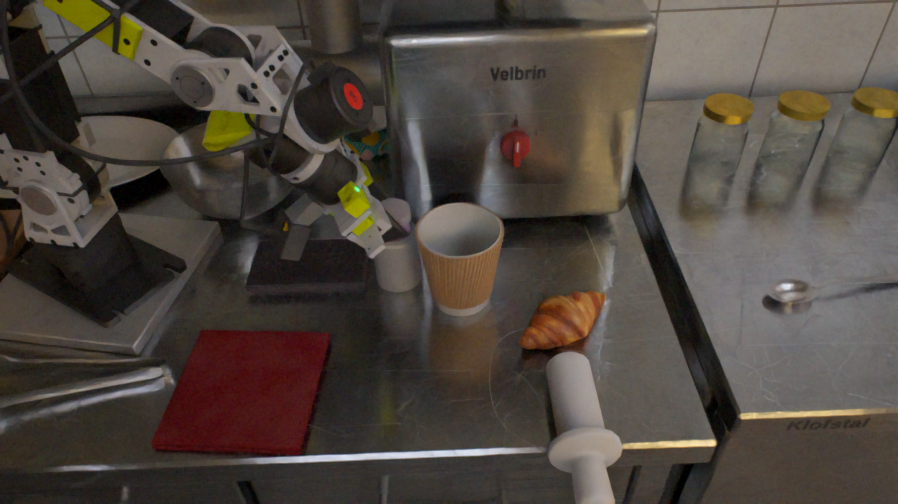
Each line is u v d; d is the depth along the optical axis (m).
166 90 1.187
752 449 0.755
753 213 0.942
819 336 0.770
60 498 0.757
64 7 0.575
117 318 0.798
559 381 0.684
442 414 0.708
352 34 0.815
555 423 0.669
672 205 0.962
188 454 0.683
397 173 0.854
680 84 1.204
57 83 0.704
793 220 0.927
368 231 0.703
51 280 0.847
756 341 0.768
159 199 1.017
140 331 0.790
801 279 0.841
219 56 0.591
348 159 0.722
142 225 0.942
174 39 0.639
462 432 0.691
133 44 0.586
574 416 0.647
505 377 0.742
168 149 0.962
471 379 0.742
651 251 0.972
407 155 0.832
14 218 0.961
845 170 1.011
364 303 0.836
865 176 0.998
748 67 1.184
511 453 0.675
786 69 1.189
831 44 1.159
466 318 0.811
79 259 0.799
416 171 0.849
